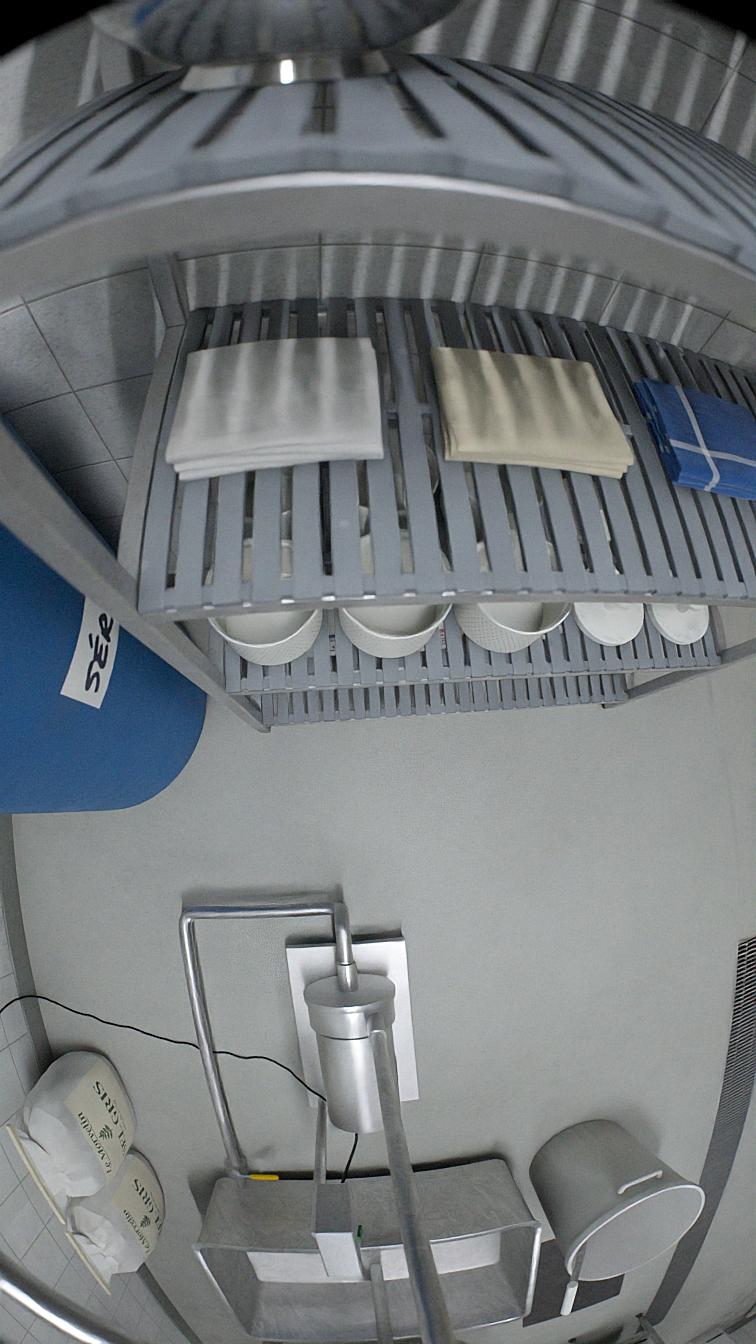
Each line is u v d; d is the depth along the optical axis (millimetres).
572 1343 798
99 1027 1098
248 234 107
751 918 1343
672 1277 961
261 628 790
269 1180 992
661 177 100
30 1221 535
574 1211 789
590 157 94
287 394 422
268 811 1274
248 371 426
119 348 526
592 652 846
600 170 90
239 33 56
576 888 1312
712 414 496
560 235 111
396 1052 1101
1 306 367
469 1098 1166
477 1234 737
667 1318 845
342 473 453
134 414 673
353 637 771
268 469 447
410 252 450
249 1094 1111
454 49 157
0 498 209
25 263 87
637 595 476
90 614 604
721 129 178
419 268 477
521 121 99
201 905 1209
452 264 470
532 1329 876
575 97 150
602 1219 695
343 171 87
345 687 818
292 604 442
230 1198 882
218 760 1284
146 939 1173
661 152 124
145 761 951
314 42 74
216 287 466
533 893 1299
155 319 494
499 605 837
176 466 421
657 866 1345
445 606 717
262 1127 1090
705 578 477
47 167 77
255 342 435
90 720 667
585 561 881
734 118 153
